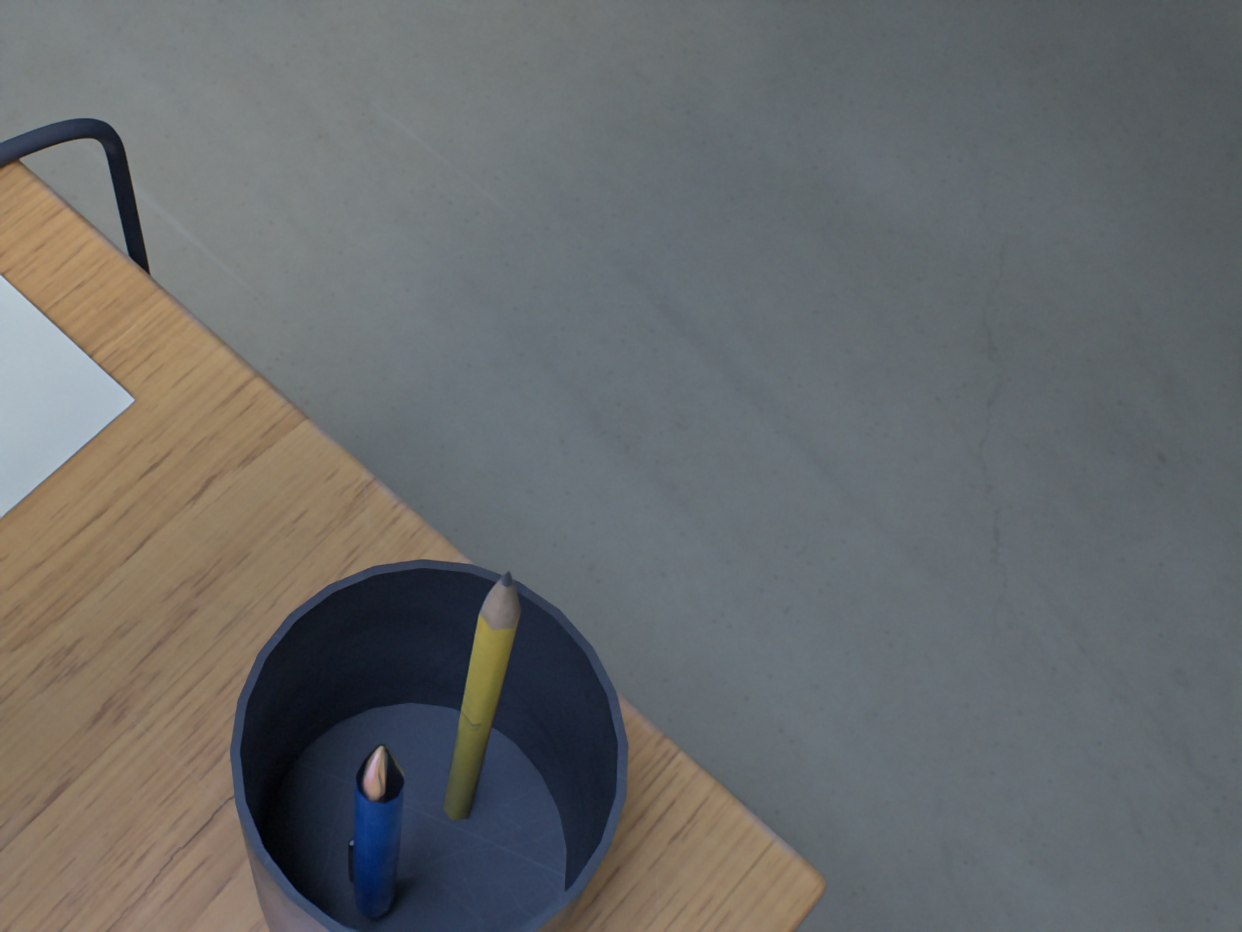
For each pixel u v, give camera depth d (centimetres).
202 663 45.1
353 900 41.8
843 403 149.9
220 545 46.7
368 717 43.9
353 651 39.4
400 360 151.7
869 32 169.1
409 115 164.1
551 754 41.3
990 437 148.5
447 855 42.3
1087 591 141.9
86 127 53.4
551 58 167.4
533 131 163.3
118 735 44.2
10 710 44.5
